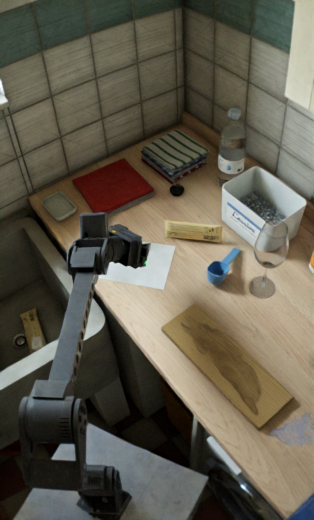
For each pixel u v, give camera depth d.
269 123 1.261
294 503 0.802
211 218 1.323
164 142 1.471
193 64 1.417
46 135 1.328
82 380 1.270
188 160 1.400
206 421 0.942
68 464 0.563
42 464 0.564
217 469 1.185
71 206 1.382
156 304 1.146
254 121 1.315
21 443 0.557
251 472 0.858
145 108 1.492
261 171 1.265
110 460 1.053
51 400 0.578
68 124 1.351
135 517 0.954
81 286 0.823
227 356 1.021
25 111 1.229
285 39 1.031
